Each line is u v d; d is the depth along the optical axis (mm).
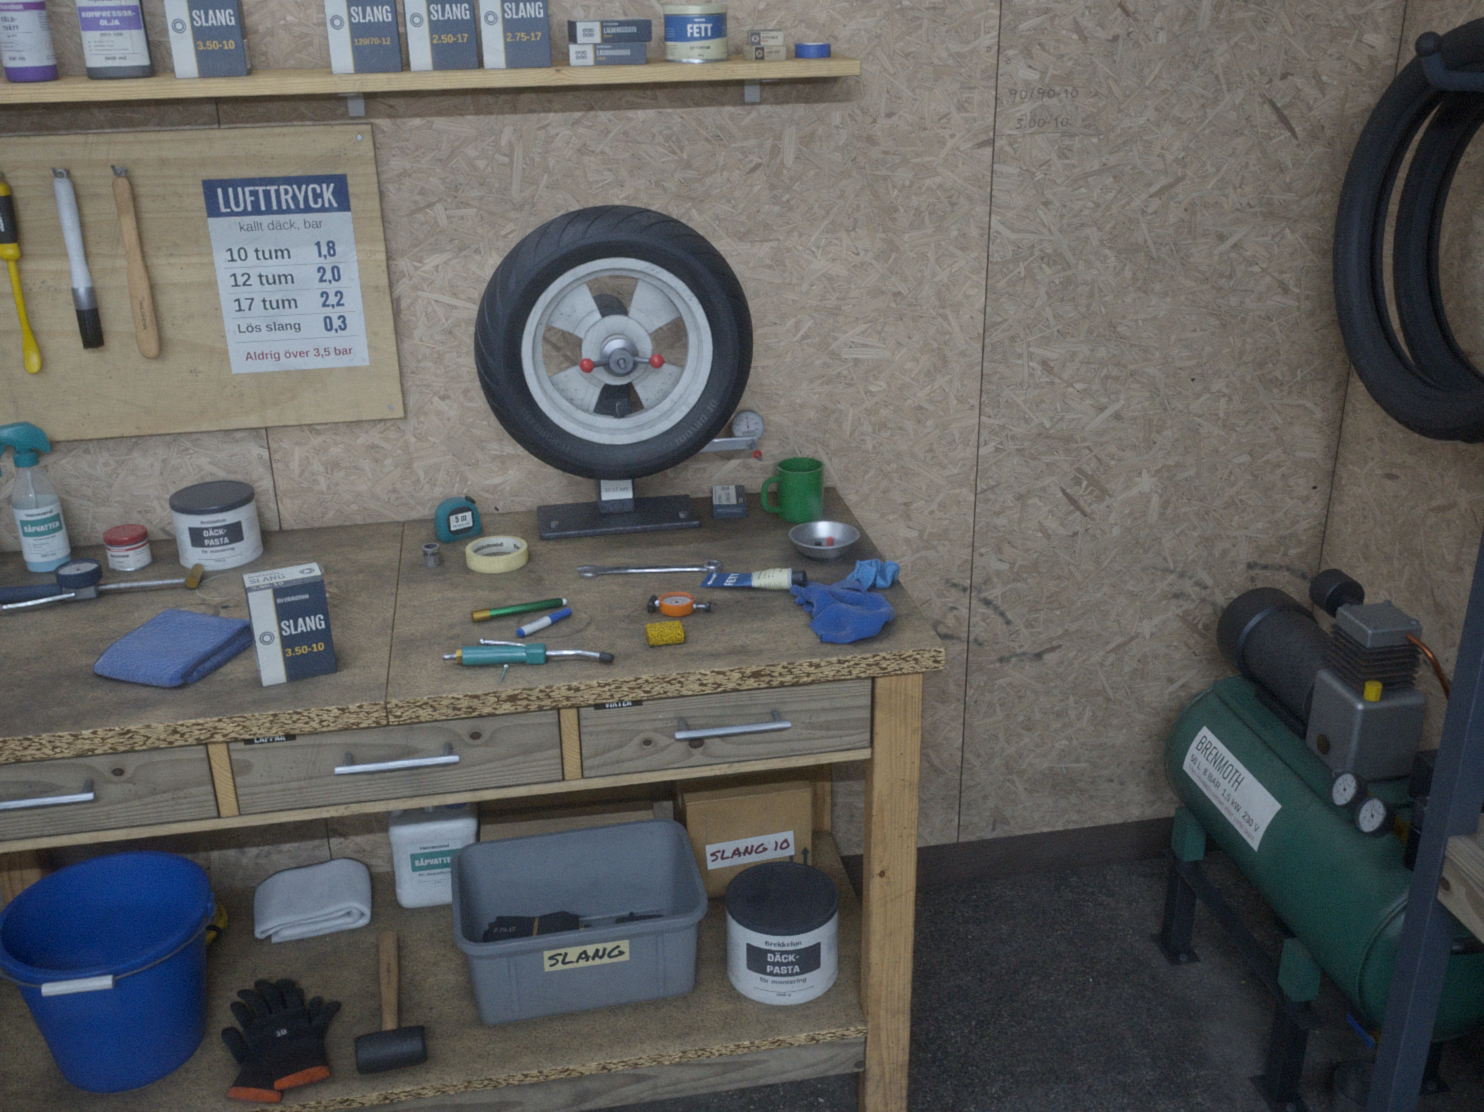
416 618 2036
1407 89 2056
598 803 2527
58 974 1959
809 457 2374
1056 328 2468
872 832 2060
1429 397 2047
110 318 2175
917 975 2636
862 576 2102
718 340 2102
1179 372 2541
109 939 2239
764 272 2341
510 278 2014
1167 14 2294
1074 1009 2545
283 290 2203
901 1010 2197
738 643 1946
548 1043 2174
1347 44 2365
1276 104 2383
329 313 2228
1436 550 2397
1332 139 2424
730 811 2438
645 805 2519
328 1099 2076
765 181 2284
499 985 2175
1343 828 2165
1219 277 2484
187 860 2201
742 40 2196
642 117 2214
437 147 2178
